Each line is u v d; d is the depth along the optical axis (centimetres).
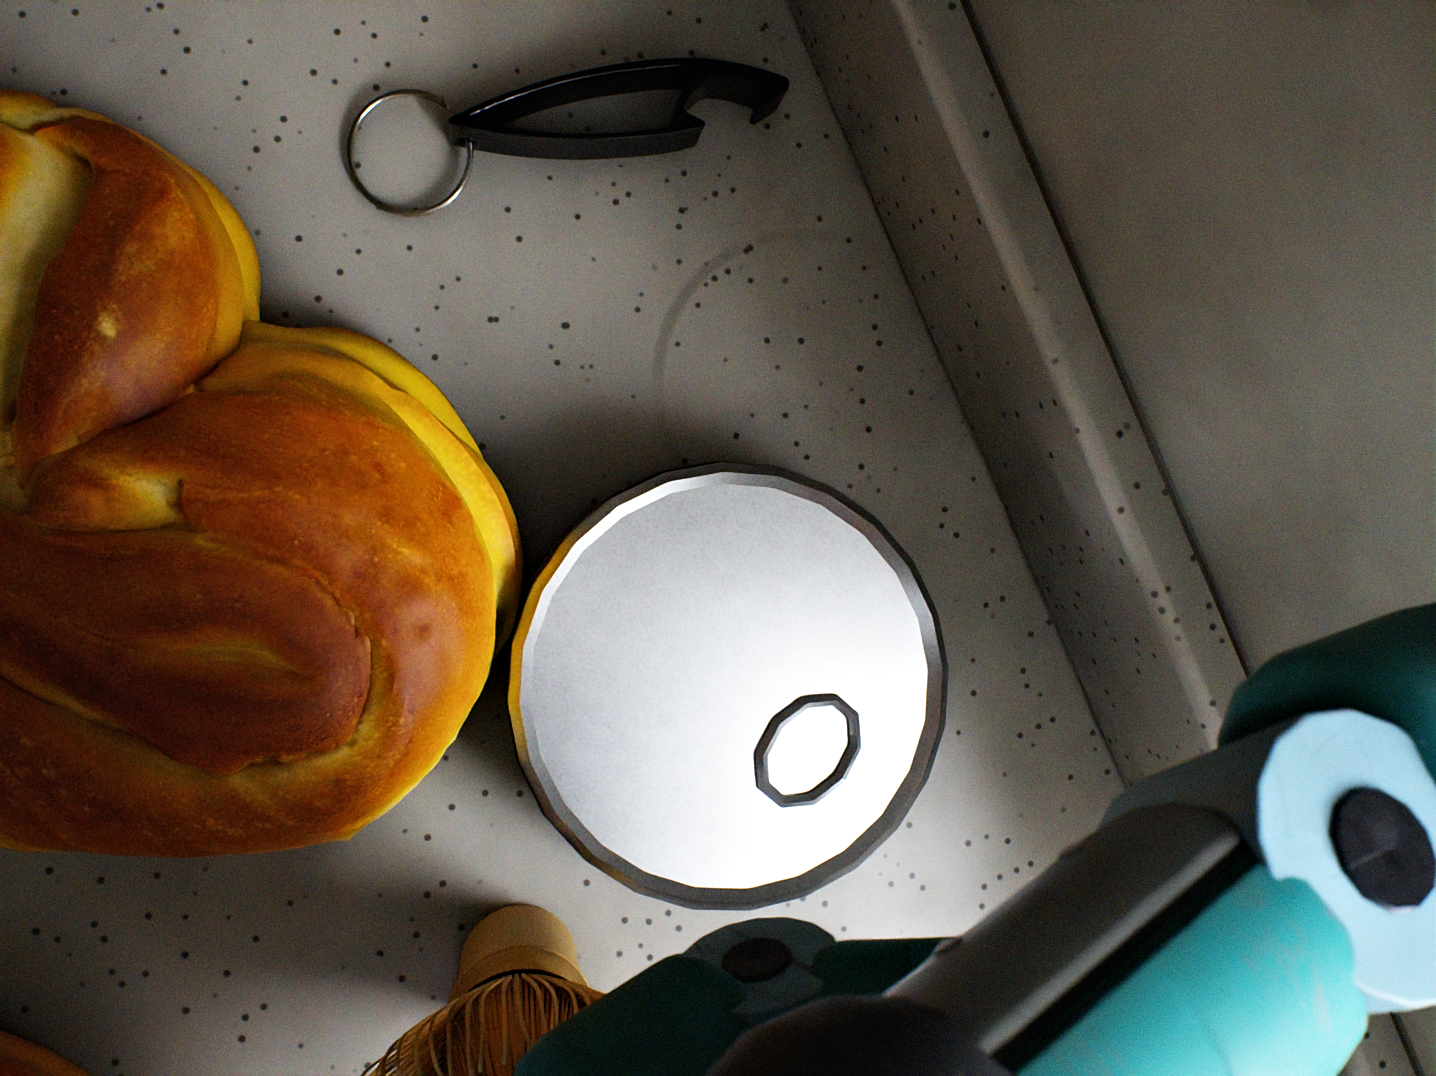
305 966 24.6
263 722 20.1
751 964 12.0
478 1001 20.3
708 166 26.5
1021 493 26.1
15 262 20.6
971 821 27.1
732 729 22.9
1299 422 18.5
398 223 25.3
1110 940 7.5
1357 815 8.3
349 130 25.0
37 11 24.2
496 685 25.4
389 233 25.3
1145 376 21.8
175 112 24.6
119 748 20.4
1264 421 19.2
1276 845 8.0
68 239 20.1
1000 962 7.5
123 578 19.5
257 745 20.3
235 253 22.3
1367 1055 23.1
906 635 23.5
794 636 23.2
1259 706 9.9
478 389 25.5
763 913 26.3
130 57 24.5
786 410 26.7
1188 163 18.3
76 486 19.6
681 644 22.8
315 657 20.2
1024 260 22.4
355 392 21.7
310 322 25.0
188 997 24.2
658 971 11.9
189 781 20.6
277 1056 24.4
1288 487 19.4
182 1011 24.2
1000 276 22.9
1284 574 20.4
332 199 25.1
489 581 22.0
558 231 25.9
